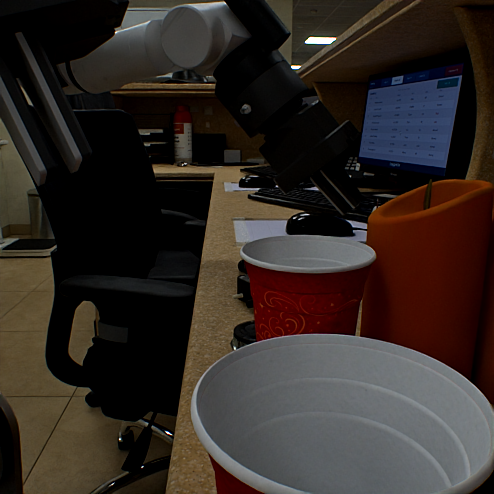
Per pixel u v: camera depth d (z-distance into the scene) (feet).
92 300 2.664
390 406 0.515
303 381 0.539
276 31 1.659
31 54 0.667
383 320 0.980
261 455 0.526
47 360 3.393
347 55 3.705
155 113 8.894
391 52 3.524
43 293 9.348
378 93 4.333
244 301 1.666
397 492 0.511
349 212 3.228
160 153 8.305
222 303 1.663
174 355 3.361
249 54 1.680
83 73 2.026
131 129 4.284
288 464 0.548
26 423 5.179
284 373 0.535
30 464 4.532
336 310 0.858
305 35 29.057
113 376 2.850
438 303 0.919
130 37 1.879
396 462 0.511
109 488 3.612
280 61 1.729
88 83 2.061
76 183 3.464
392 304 0.958
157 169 7.154
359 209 3.243
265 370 0.525
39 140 0.667
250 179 4.911
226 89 1.735
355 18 24.395
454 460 0.431
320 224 2.691
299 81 1.746
